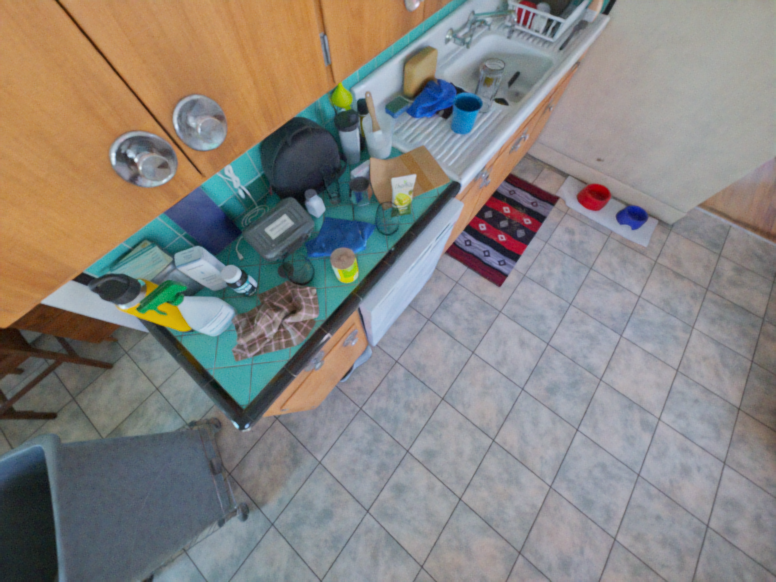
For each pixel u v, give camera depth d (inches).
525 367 65.60
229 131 19.91
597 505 55.02
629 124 70.96
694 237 79.63
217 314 30.14
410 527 53.82
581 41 55.87
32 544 31.79
